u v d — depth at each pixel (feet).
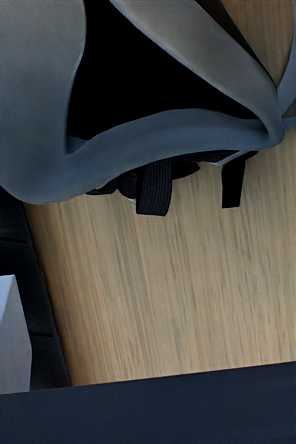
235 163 1.330
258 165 1.350
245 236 1.434
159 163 1.282
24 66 1.220
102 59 1.302
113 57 1.300
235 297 1.513
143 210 1.349
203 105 1.178
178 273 1.555
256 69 1.086
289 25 1.206
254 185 1.373
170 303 1.604
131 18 1.022
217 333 1.580
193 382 0.491
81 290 1.716
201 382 0.490
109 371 1.798
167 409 0.476
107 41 1.306
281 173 1.336
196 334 1.609
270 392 0.477
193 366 1.657
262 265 1.446
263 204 1.383
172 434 0.461
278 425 0.457
